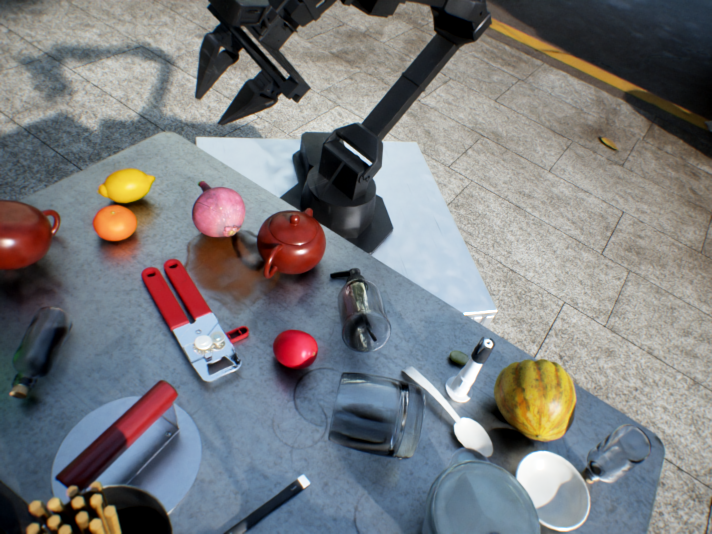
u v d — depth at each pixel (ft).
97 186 2.564
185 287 2.229
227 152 3.429
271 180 3.335
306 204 3.013
